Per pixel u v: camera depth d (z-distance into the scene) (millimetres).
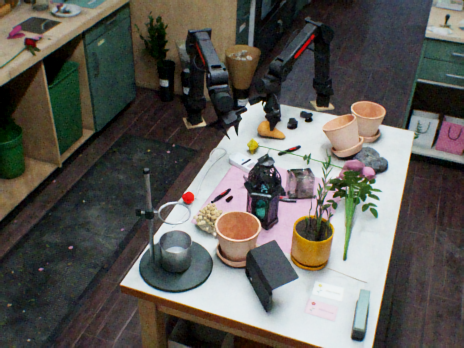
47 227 3171
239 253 1727
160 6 4066
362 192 1932
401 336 2662
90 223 3210
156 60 4161
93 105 3665
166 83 4246
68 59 3505
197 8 3975
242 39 4201
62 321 2657
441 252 3127
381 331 2681
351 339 1567
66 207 3314
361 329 1538
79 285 2838
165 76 4208
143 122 4105
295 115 2531
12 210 3196
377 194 2093
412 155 3822
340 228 1934
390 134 2431
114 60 3773
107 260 2983
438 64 3365
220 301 1659
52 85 3219
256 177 1805
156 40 3974
